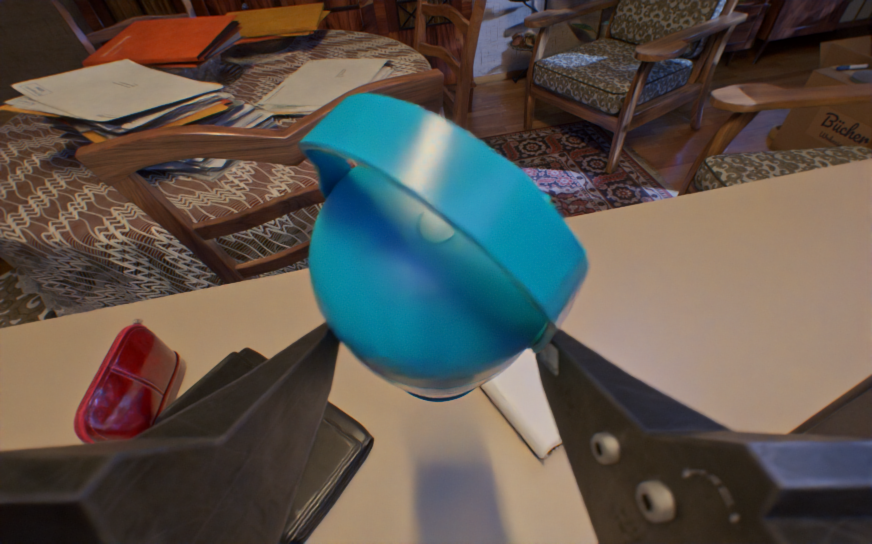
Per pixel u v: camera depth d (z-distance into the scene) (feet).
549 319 0.236
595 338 1.448
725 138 4.545
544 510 1.086
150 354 1.320
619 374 0.294
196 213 2.356
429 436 1.248
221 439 0.224
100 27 6.470
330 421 1.214
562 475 1.143
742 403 1.247
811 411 1.214
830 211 1.820
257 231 2.458
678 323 1.466
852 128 5.722
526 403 1.220
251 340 1.557
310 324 1.591
